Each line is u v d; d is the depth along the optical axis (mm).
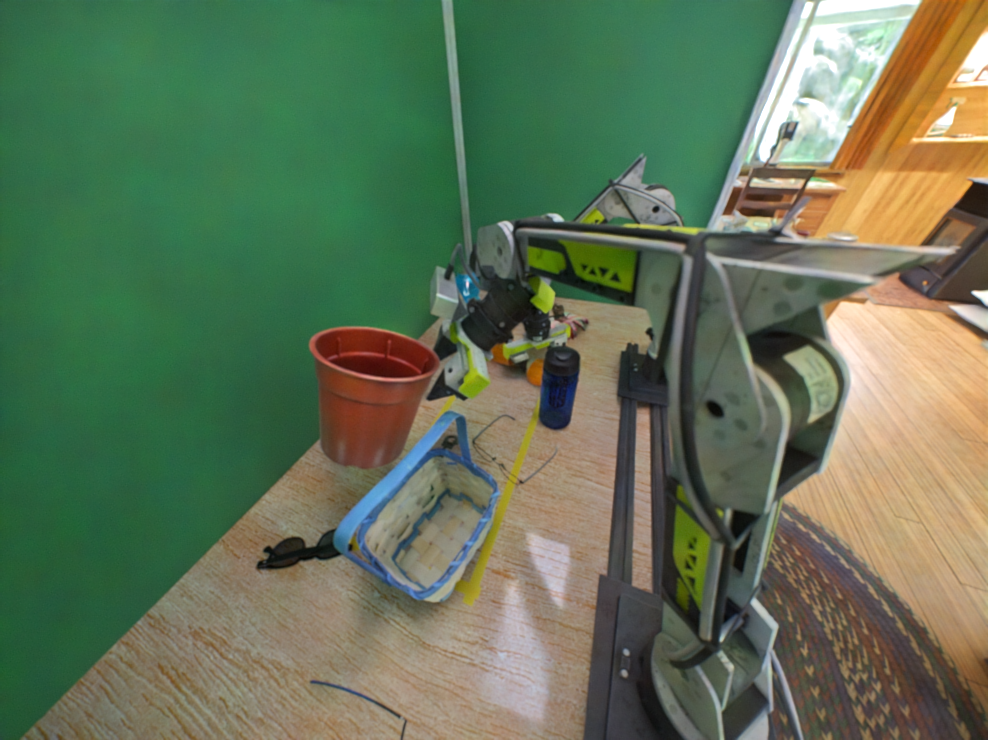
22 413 319
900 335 2273
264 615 446
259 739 357
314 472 626
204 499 495
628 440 631
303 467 636
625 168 876
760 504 161
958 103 2624
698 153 806
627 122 816
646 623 385
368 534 443
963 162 2798
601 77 782
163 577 464
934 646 979
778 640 999
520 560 490
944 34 2421
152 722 370
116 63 331
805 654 973
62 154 311
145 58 349
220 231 445
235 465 530
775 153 2932
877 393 1834
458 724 360
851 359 2081
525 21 768
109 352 367
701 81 729
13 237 295
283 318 558
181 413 444
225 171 437
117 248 357
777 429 143
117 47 330
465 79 879
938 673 933
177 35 368
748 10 648
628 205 524
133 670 406
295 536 525
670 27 696
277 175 501
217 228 441
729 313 141
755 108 713
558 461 627
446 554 498
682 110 768
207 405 473
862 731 851
